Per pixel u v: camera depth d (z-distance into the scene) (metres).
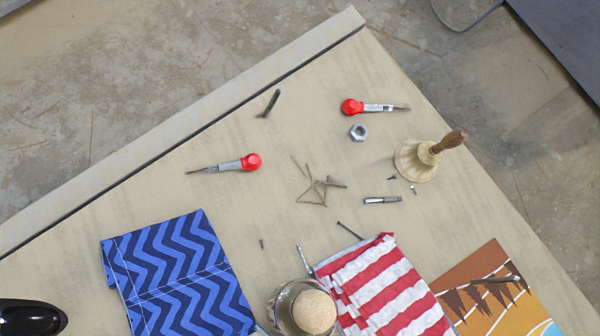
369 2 2.038
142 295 0.815
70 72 1.895
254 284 0.841
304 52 0.979
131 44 1.937
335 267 0.823
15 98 1.858
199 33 1.963
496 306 0.846
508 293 0.853
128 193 0.871
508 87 1.967
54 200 0.880
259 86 0.955
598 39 1.757
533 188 1.862
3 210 1.748
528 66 1.997
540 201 1.850
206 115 0.935
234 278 0.826
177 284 0.820
